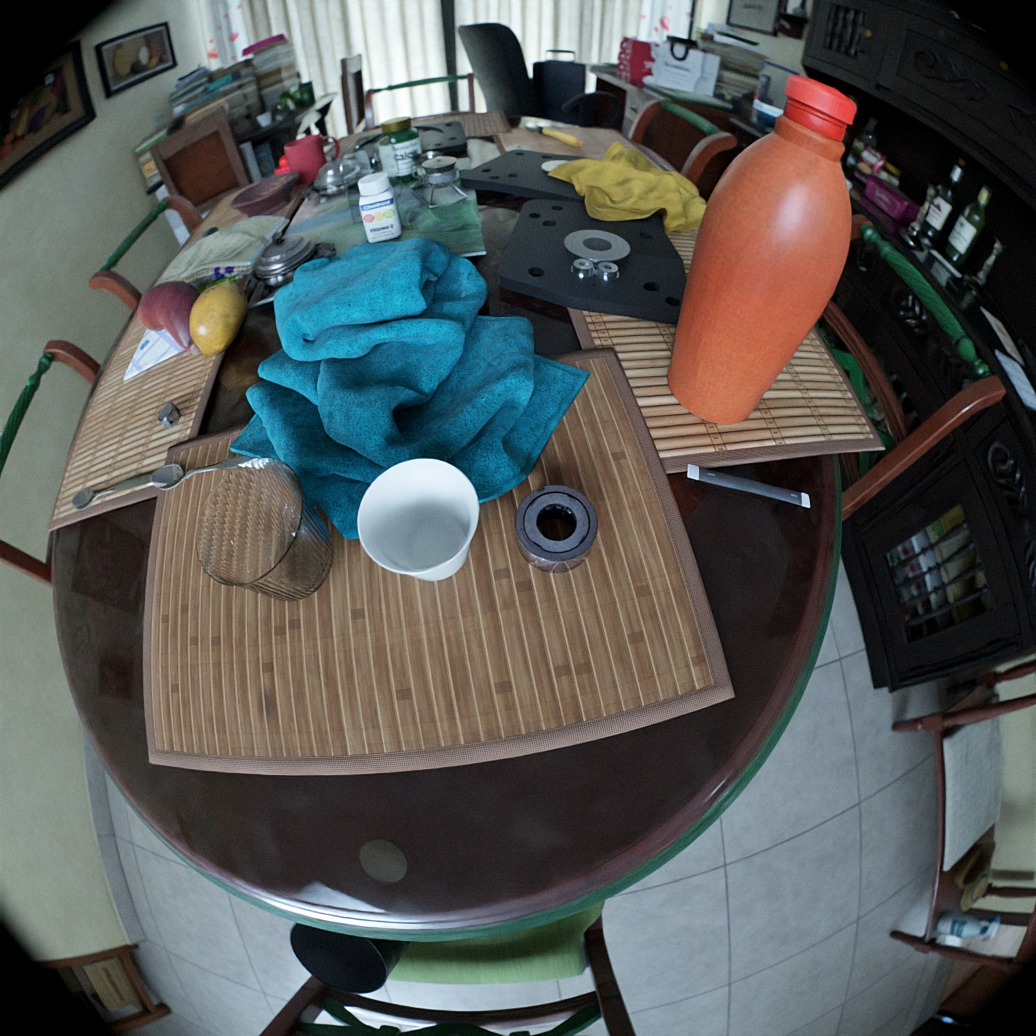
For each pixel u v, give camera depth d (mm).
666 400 353
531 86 1149
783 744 890
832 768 847
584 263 402
